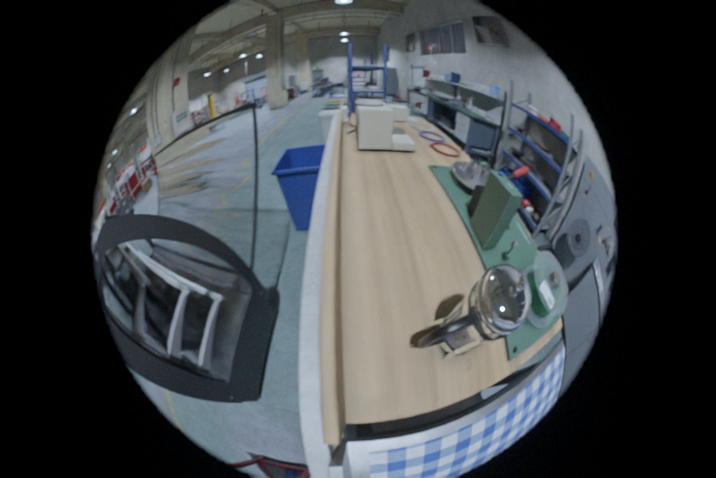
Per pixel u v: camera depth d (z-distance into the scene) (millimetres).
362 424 347
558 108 574
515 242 360
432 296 379
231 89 11014
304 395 176
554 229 1389
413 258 448
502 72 1375
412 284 402
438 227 515
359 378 271
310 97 8603
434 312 353
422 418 539
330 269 268
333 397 150
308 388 184
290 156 1527
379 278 415
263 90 12088
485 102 2320
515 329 151
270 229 1715
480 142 2542
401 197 604
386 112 694
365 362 293
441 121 3645
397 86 7725
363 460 123
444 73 3330
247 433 452
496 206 364
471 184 564
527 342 237
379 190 629
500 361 242
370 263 442
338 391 174
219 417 469
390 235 497
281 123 4483
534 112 1001
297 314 1185
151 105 717
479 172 597
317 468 67
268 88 6125
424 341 236
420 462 92
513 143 2009
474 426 136
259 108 8380
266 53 4596
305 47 8425
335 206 358
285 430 572
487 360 255
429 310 358
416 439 156
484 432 104
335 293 259
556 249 1264
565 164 751
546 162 1348
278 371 896
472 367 254
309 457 88
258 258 1492
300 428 606
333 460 84
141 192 3410
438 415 531
